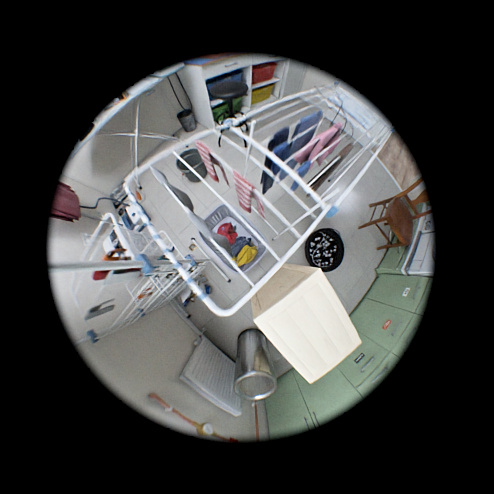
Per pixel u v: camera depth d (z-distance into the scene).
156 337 0.782
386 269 1.036
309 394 0.712
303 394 0.747
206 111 1.128
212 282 1.287
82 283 0.525
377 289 1.039
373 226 1.266
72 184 0.767
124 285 0.867
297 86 1.250
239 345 1.033
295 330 0.549
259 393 0.631
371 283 1.215
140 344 0.629
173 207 1.362
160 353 0.698
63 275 0.416
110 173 1.198
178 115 1.220
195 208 1.351
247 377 0.650
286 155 0.522
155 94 0.825
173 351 0.800
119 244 0.814
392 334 0.567
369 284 1.216
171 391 0.513
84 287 0.525
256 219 1.319
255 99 1.382
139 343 0.628
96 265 0.205
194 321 1.262
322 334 0.540
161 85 0.770
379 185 1.302
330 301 0.552
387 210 0.889
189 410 0.466
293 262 1.275
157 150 1.446
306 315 0.552
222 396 0.650
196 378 0.655
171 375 0.615
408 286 0.702
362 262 1.241
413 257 0.806
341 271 1.246
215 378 0.770
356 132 1.251
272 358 1.200
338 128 0.411
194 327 1.228
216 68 0.632
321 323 0.545
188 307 1.276
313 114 0.423
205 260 1.084
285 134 0.439
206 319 1.260
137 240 1.021
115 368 0.380
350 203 1.298
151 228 0.289
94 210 0.987
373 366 0.525
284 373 1.173
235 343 1.230
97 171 1.022
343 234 1.275
